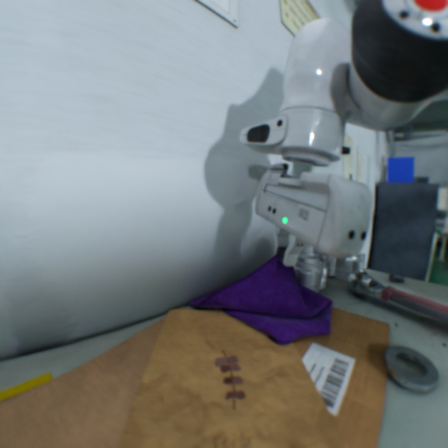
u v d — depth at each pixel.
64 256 0.185
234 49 0.319
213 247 0.334
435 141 3.841
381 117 0.166
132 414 0.107
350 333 0.201
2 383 0.101
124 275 0.236
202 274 0.322
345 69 0.174
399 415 0.095
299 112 0.192
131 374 0.146
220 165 0.327
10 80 0.125
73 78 0.167
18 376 0.114
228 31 0.303
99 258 0.213
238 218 0.369
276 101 0.420
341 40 0.166
